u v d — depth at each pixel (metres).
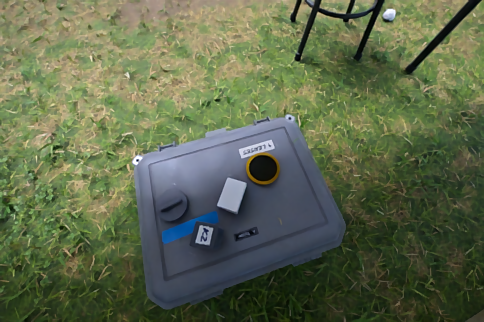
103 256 0.511
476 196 0.578
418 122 0.674
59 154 0.608
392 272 0.501
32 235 0.522
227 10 0.897
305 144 0.479
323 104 0.700
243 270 0.357
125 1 0.917
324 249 0.391
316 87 0.729
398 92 0.723
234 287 0.487
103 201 0.565
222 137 0.454
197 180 0.413
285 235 0.374
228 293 0.482
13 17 0.850
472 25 0.869
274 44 0.815
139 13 0.885
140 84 0.714
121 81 0.734
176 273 0.348
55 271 0.497
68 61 0.771
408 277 0.497
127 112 0.682
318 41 0.823
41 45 0.803
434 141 0.634
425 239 0.532
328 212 0.390
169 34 0.817
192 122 0.668
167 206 0.372
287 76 0.749
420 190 0.583
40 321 0.447
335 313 0.468
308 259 0.390
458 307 0.474
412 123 0.672
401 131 0.660
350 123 0.671
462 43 0.825
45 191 0.575
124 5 0.906
